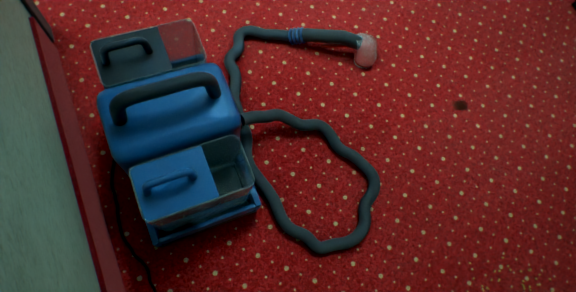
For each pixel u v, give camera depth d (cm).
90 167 87.3
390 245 92.5
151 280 81.3
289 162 95.4
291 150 96.5
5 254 41.4
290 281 86.2
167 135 64.9
